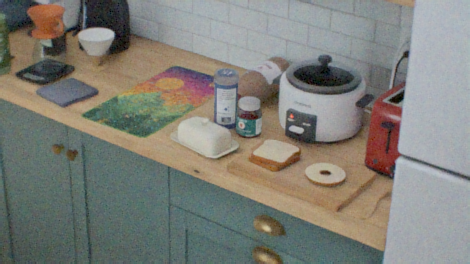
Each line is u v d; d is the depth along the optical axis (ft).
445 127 5.630
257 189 7.463
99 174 8.790
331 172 7.505
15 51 9.990
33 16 9.008
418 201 5.957
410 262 6.179
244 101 8.204
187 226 8.255
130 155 8.371
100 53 9.436
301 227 7.420
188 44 10.060
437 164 5.770
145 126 8.410
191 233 8.296
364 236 6.955
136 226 8.739
